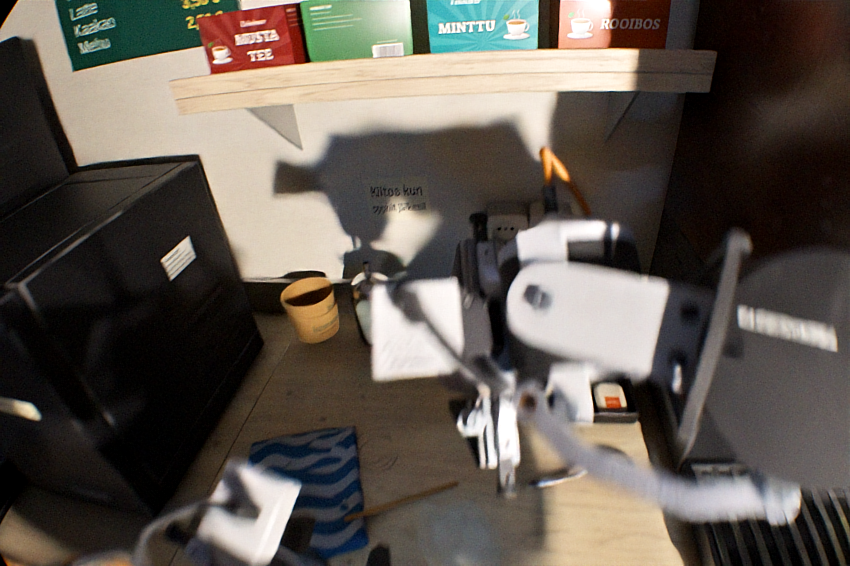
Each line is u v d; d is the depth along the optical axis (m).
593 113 0.577
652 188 0.626
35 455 0.439
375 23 0.445
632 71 0.394
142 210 0.463
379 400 0.635
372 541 0.468
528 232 0.158
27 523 0.474
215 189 0.708
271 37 0.458
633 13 0.410
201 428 0.568
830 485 0.095
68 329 0.372
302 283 0.727
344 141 0.639
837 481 0.094
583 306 0.141
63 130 0.671
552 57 0.397
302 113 0.622
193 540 0.257
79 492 0.474
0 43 0.442
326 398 0.644
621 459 0.137
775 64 0.300
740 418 0.109
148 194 0.471
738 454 0.108
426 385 0.653
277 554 0.231
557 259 0.151
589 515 0.475
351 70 0.423
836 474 0.095
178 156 0.680
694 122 0.455
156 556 0.454
